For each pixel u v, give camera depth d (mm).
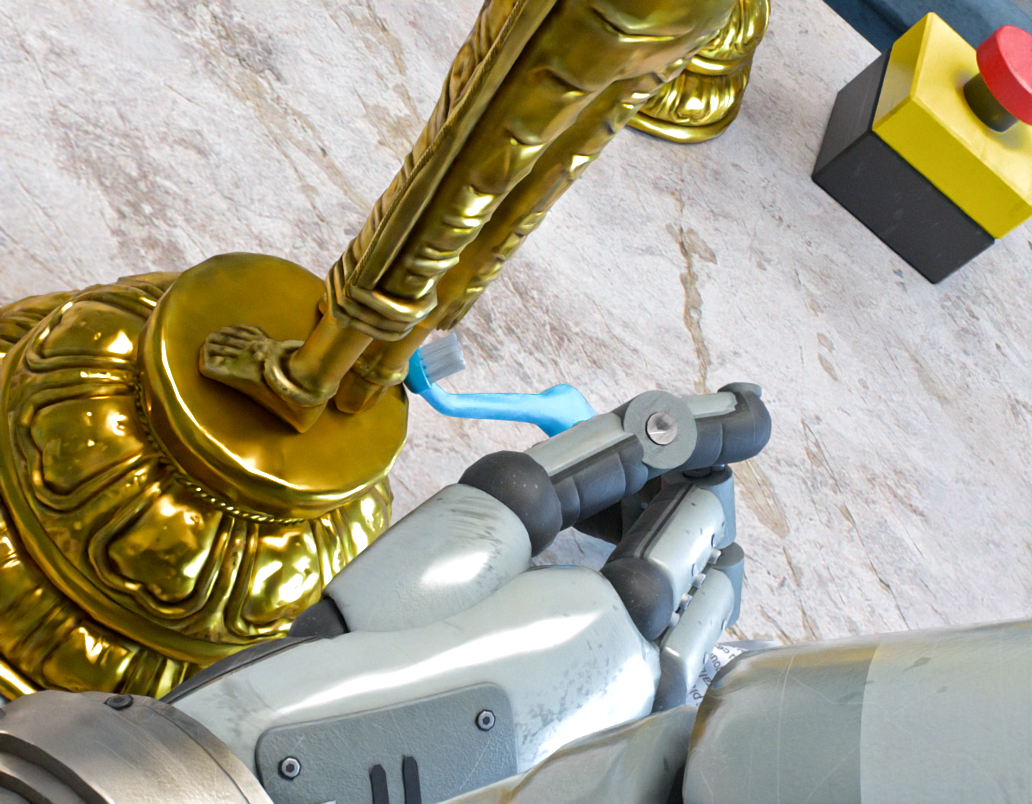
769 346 570
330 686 247
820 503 542
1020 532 604
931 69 628
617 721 269
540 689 258
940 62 636
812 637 505
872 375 599
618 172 569
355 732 245
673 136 594
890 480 572
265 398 326
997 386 648
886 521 558
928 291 654
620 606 269
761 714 115
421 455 447
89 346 342
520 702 256
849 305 614
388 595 258
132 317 349
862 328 611
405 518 272
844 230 639
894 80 636
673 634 289
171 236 434
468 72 272
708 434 292
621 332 525
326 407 342
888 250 652
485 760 253
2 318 371
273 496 326
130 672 342
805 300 598
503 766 255
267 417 331
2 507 340
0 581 335
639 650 270
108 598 333
